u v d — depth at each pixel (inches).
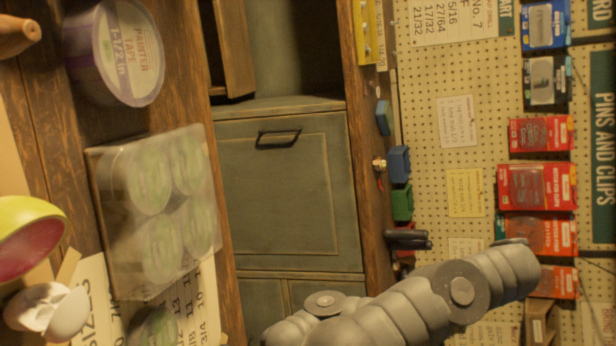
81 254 23.97
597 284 73.48
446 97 74.43
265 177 70.54
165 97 29.48
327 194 68.14
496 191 75.09
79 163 24.03
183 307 30.24
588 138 69.94
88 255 24.32
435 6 72.39
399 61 75.55
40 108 22.35
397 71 76.88
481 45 71.66
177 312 29.75
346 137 65.77
